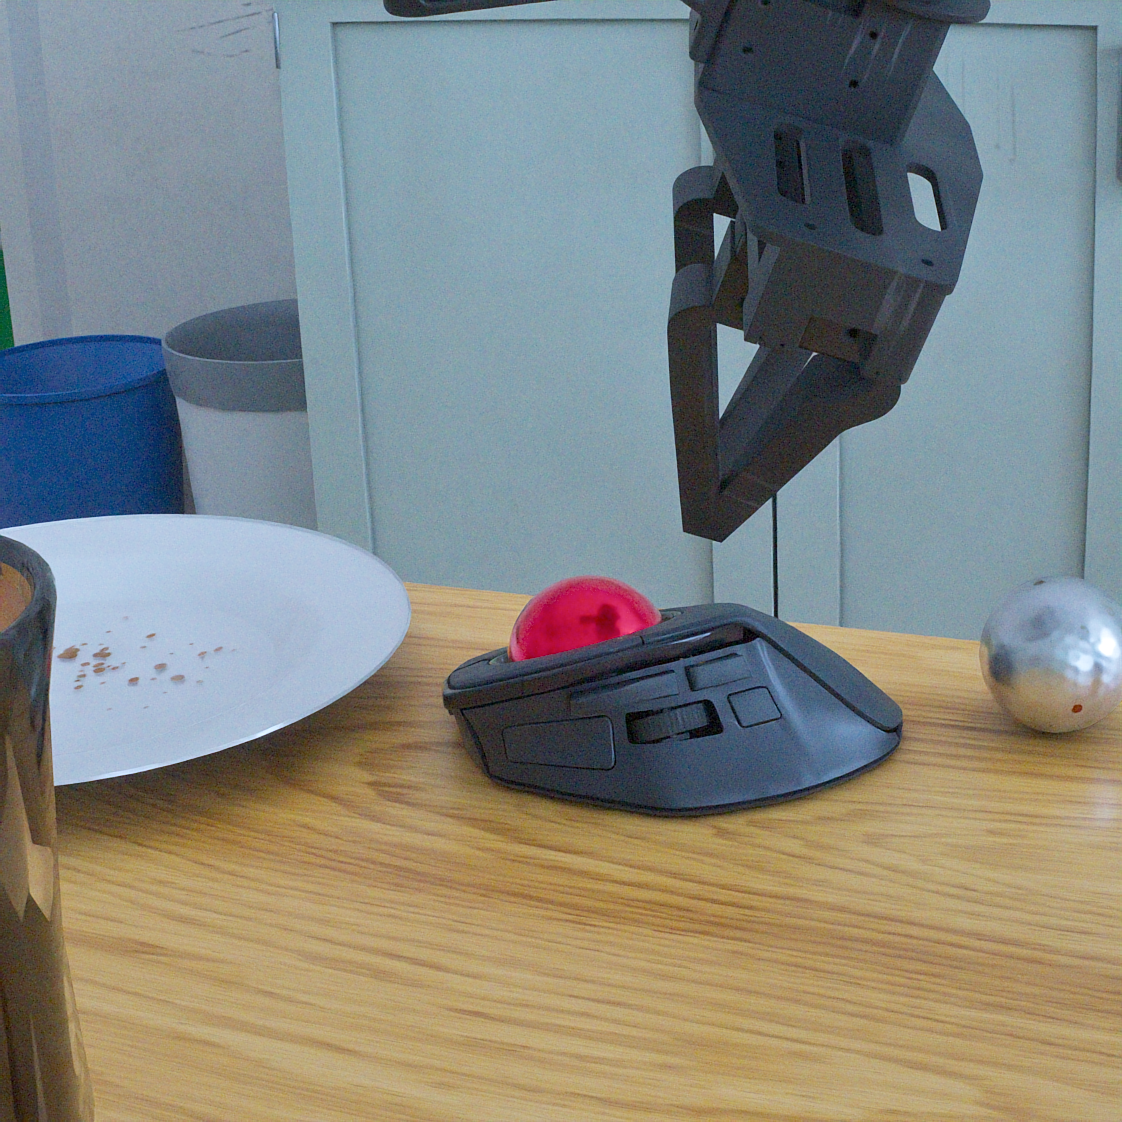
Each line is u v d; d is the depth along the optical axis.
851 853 0.509
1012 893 0.486
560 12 1.727
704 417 0.476
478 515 1.937
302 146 1.862
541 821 0.534
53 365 2.686
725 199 0.496
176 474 2.589
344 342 1.917
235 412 2.307
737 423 0.525
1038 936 0.467
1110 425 1.675
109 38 2.601
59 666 0.633
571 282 1.819
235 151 2.591
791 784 0.533
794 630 0.554
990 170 1.646
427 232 1.854
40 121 2.684
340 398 1.940
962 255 0.417
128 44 2.594
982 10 0.437
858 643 0.631
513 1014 0.450
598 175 1.774
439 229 1.849
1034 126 1.620
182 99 2.593
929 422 1.741
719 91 0.447
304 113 1.850
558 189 1.793
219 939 0.485
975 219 1.665
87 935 0.488
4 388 2.649
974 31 1.611
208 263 2.663
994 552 1.759
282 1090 0.426
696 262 0.504
